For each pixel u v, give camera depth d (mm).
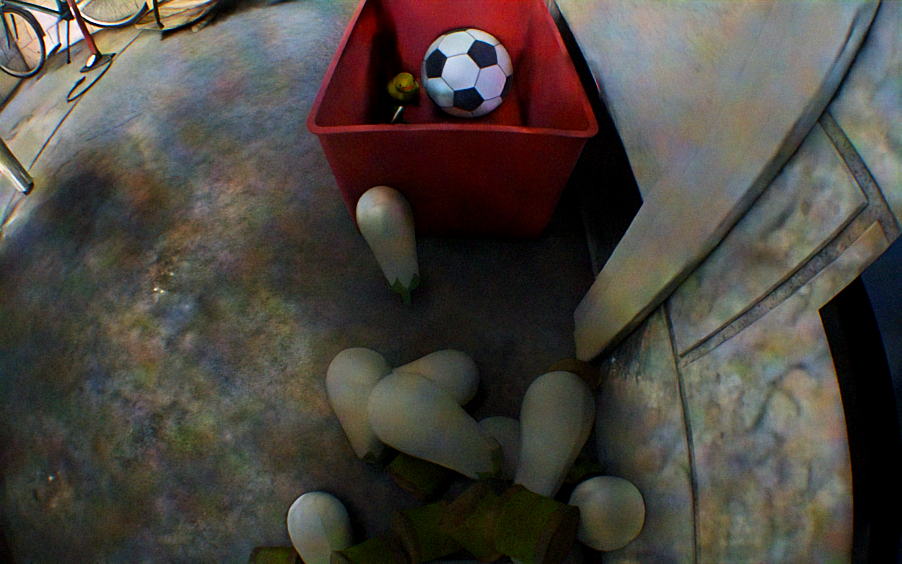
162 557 387
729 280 235
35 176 797
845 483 111
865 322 98
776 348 184
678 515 266
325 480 462
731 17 217
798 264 167
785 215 176
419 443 334
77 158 807
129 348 540
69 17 1112
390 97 784
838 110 120
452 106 702
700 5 253
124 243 646
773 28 140
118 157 784
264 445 480
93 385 504
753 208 206
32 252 647
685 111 317
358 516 441
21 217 712
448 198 544
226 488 448
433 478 415
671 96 338
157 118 852
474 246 633
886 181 97
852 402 102
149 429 478
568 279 604
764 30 148
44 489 399
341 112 533
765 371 193
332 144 447
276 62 941
